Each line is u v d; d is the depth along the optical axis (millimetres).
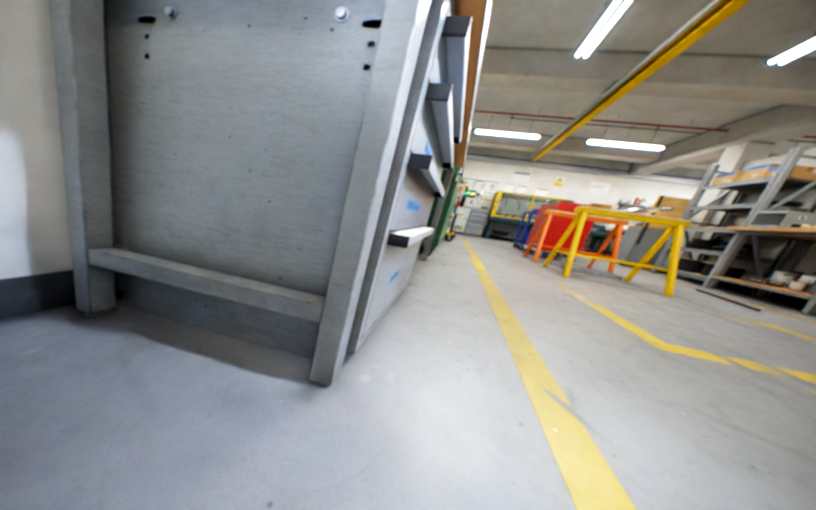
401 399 412
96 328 470
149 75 423
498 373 528
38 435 275
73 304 536
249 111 398
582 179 6021
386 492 273
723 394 587
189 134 430
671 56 2162
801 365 856
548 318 930
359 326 436
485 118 4924
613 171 5855
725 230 2910
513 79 3045
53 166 457
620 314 1142
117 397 335
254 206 432
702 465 374
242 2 366
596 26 2122
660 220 1948
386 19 278
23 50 393
